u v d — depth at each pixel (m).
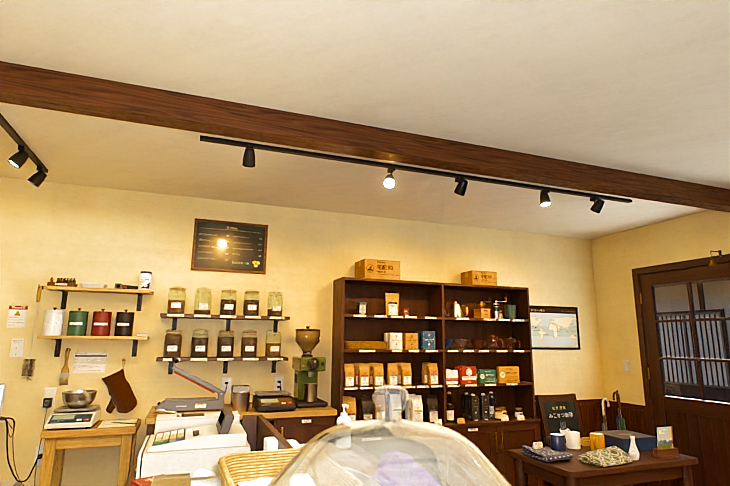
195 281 3.525
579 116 2.268
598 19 1.586
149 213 3.498
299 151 2.698
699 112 2.217
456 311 4.039
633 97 2.088
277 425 3.060
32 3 1.537
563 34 1.665
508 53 1.778
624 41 1.700
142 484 1.277
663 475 2.518
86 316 3.145
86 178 3.224
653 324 4.221
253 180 3.231
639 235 4.428
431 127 2.401
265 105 2.192
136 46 1.758
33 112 2.283
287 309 3.728
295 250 3.836
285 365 3.645
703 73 1.897
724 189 3.288
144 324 3.354
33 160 2.848
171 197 3.573
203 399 3.126
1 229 3.156
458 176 3.053
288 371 3.645
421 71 1.903
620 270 4.597
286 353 3.664
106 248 3.356
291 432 3.090
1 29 1.669
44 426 2.787
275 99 2.136
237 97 2.122
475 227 4.492
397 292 4.076
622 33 1.656
